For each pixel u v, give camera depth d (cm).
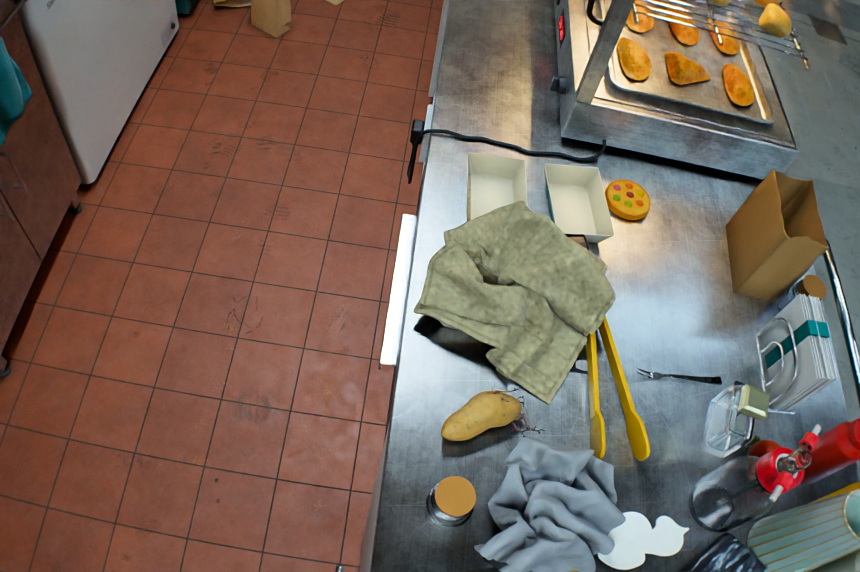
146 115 232.5
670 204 117.1
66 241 198.7
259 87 247.8
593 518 81.2
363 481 173.0
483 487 84.5
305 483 170.3
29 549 147.9
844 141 288.5
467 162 109.7
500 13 141.9
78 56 179.1
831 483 91.0
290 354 189.9
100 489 160.0
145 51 227.7
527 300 94.6
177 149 225.5
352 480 172.7
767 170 121.0
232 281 200.1
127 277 195.3
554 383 93.8
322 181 226.4
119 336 184.4
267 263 205.4
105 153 212.0
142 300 191.9
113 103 210.4
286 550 160.0
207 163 223.9
